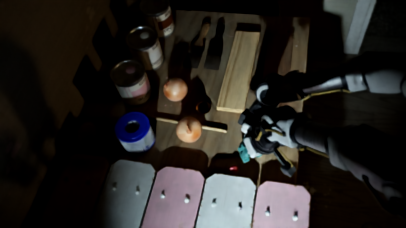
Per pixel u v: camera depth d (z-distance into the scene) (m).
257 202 0.978
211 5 1.980
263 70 1.233
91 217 1.002
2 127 0.902
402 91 0.718
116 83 1.134
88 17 1.223
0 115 0.891
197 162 1.097
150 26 1.254
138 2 1.599
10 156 0.941
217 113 1.183
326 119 2.050
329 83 0.776
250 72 1.234
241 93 1.192
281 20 1.375
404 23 2.368
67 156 1.154
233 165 1.055
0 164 0.910
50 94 1.072
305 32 1.331
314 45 2.297
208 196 1.000
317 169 1.899
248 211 0.967
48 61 1.046
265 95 0.844
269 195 0.985
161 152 1.128
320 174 1.883
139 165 1.072
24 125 0.979
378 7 2.467
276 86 0.832
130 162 1.080
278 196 0.981
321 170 1.894
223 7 2.025
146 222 0.979
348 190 1.824
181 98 1.191
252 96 1.205
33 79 0.993
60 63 1.102
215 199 0.994
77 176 1.073
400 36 2.314
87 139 1.127
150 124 1.111
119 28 1.441
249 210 0.968
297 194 0.978
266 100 0.852
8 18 0.881
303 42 1.307
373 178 0.513
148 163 1.112
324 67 2.244
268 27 1.363
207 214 0.974
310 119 0.682
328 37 2.219
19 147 0.970
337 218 1.757
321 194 1.827
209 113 1.186
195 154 1.112
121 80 1.143
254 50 1.285
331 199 1.808
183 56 1.329
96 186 1.050
